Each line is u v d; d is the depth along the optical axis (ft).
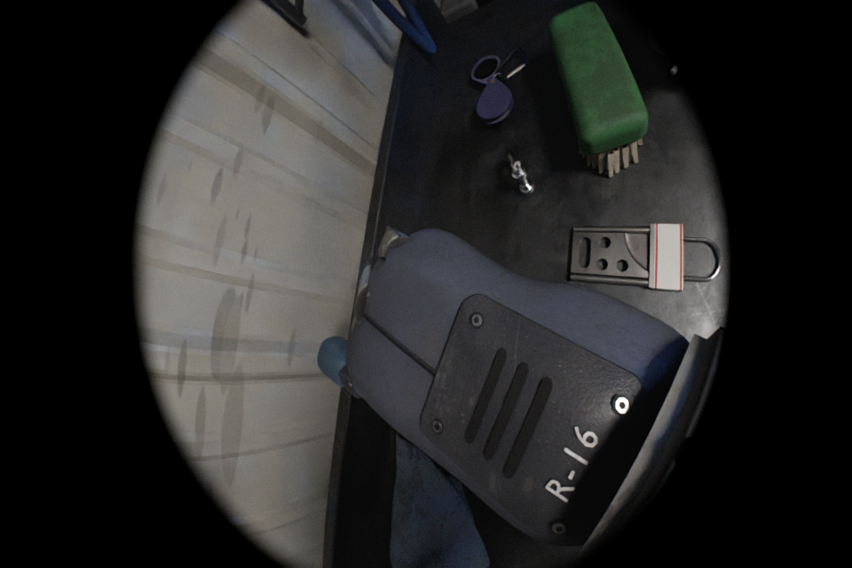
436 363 0.209
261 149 0.865
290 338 0.973
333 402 1.135
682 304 0.635
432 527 0.789
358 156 1.171
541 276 0.877
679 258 0.639
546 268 0.873
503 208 1.003
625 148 0.708
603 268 0.773
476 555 0.681
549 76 0.989
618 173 0.791
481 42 1.230
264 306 0.893
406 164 1.145
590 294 0.189
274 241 0.919
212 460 0.723
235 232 0.809
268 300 0.905
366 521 0.973
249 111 0.821
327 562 0.837
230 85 0.758
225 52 0.683
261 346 0.855
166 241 0.635
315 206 1.047
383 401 0.237
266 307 0.899
